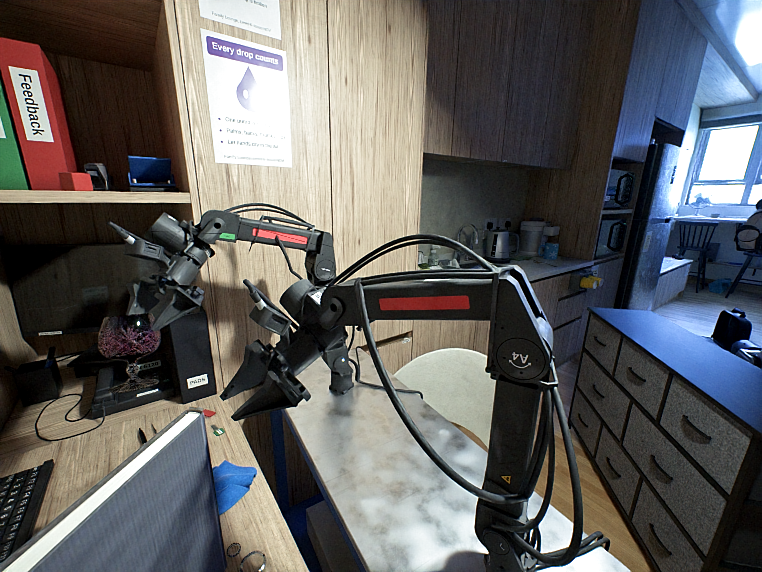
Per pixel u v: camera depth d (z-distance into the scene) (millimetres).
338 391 911
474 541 521
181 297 601
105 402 855
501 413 389
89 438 785
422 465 668
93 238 1164
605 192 2287
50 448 753
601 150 2257
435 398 1178
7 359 908
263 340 1024
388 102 1100
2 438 783
